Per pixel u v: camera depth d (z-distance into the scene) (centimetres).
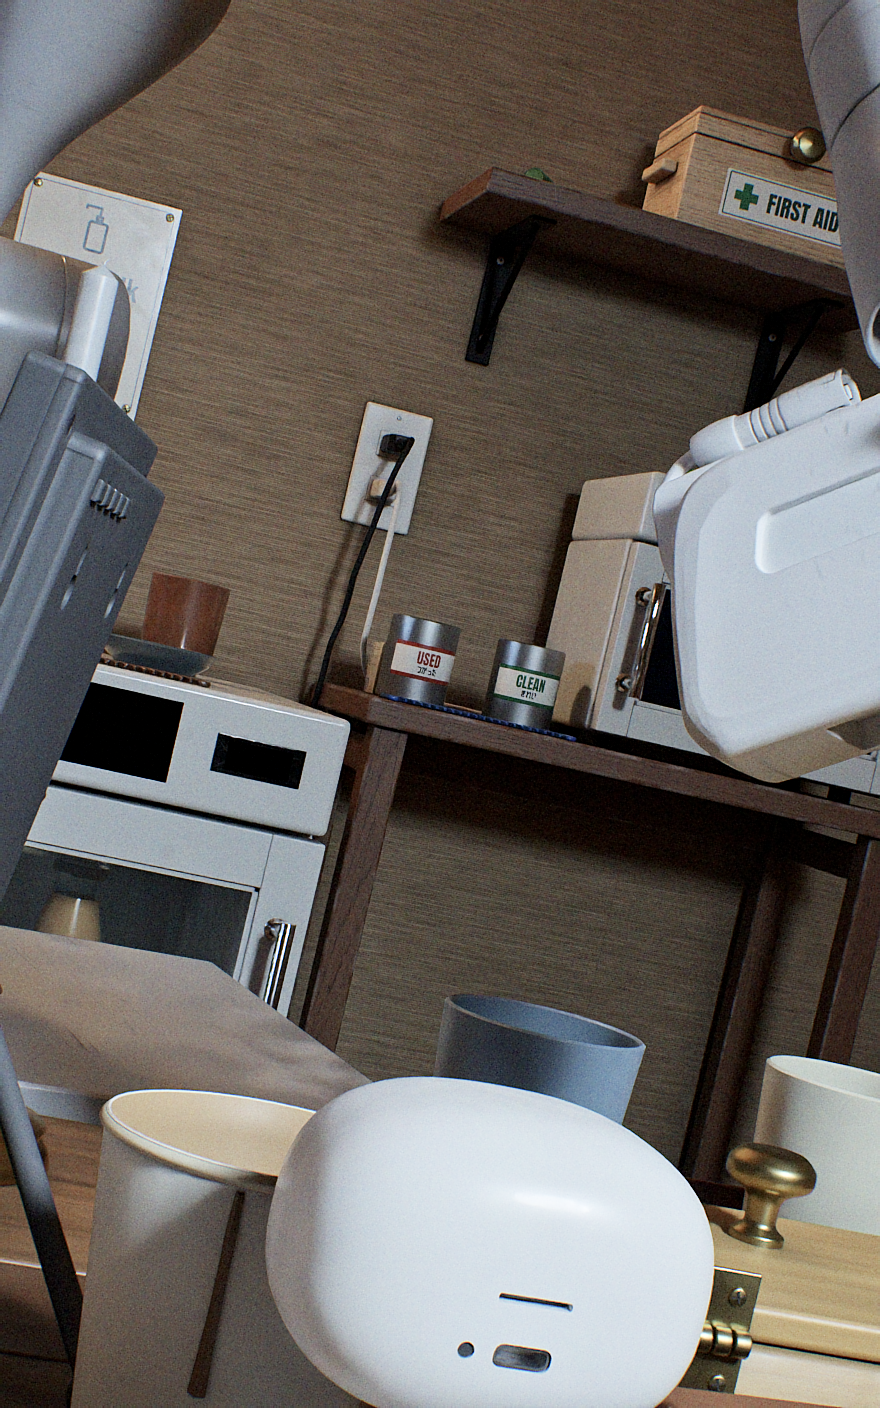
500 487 221.9
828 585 51.0
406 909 222.7
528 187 201.0
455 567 221.5
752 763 52.4
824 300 212.3
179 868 165.5
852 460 51.3
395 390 218.9
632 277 223.5
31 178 90.4
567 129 221.0
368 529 219.2
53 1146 70.2
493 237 220.0
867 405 51.5
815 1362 46.6
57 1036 92.7
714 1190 77.4
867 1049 235.1
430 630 197.5
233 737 166.0
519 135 219.9
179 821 165.2
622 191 222.7
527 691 198.9
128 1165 40.6
